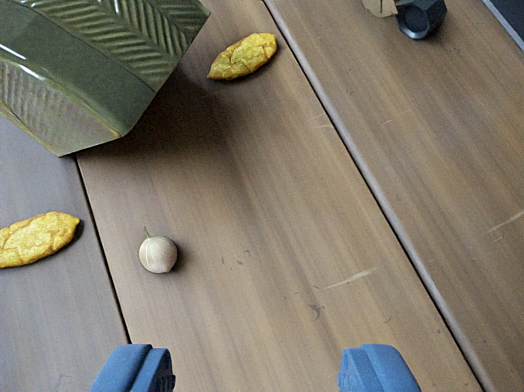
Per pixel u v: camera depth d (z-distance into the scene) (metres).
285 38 0.348
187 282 0.265
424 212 0.289
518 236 0.284
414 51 0.342
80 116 0.229
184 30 0.248
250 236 0.278
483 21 0.357
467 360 0.257
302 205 0.287
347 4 0.360
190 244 0.274
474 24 0.355
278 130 0.309
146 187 0.289
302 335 0.255
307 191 0.291
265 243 0.276
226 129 0.308
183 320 0.256
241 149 0.302
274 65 0.332
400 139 0.310
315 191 0.292
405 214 0.288
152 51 0.237
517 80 0.334
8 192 0.285
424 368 0.250
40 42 0.215
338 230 0.281
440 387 0.246
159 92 0.319
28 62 0.212
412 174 0.299
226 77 0.319
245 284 0.266
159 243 0.253
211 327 0.255
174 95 0.318
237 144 0.304
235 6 0.354
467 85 0.331
